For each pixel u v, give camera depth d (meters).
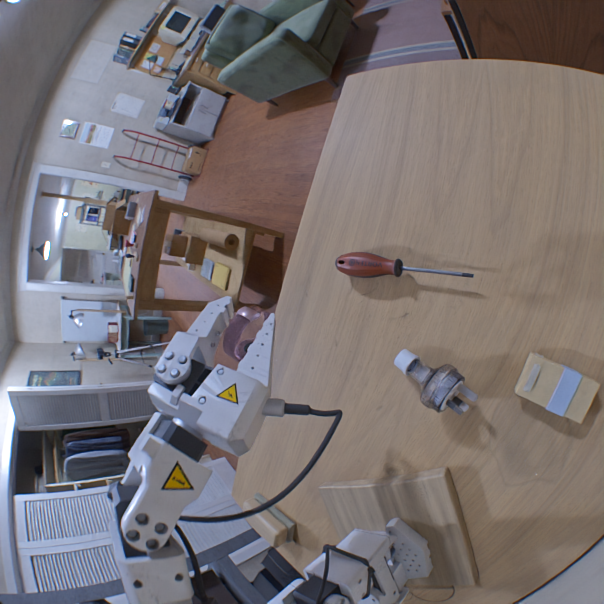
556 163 0.128
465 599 0.121
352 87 0.285
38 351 2.038
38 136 1.413
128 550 0.060
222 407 0.119
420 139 0.224
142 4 1.292
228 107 2.505
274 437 0.365
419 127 0.223
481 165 0.182
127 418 1.982
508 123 0.154
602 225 0.104
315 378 0.315
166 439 0.104
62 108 1.471
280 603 0.104
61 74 1.218
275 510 0.350
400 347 0.241
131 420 2.010
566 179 0.124
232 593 0.339
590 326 0.115
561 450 0.117
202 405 0.118
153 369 2.901
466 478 0.174
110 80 1.711
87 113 1.736
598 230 0.108
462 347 0.198
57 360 2.120
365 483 0.237
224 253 1.656
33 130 1.327
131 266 1.195
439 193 0.214
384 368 0.251
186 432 0.112
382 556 0.149
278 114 1.754
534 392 0.136
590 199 0.110
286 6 1.003
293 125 1.611
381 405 0.250
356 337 0.277
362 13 1.143
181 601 0.054
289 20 1.088
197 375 0.136
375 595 0.127
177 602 0.052
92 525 0.863
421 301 0.228
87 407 1.662
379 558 0.146
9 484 0.638
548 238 0.143
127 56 1.634
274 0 0.983
